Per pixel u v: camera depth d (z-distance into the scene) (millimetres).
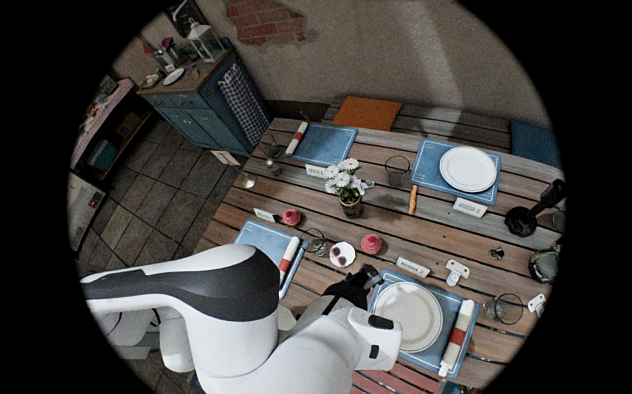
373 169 824
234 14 1182
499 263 577
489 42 796
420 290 590
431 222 684
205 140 2041
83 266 1100
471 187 674
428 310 571
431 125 1186
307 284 704
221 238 872
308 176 891
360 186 804
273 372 169
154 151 2678
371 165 834
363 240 680
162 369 1413
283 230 813
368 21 973
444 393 974
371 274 350
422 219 711
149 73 2113
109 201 2524
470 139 1085
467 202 638
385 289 615
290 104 1788
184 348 456
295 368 171
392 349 243
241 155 2149
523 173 661
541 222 582
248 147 1870
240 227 870
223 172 2121
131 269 206
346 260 692
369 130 911
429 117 1213
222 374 184
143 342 1150
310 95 1607
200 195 2065
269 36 1260
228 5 1130
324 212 800
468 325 532
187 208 2039
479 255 603
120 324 377
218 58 1393
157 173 2435
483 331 518
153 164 2546
